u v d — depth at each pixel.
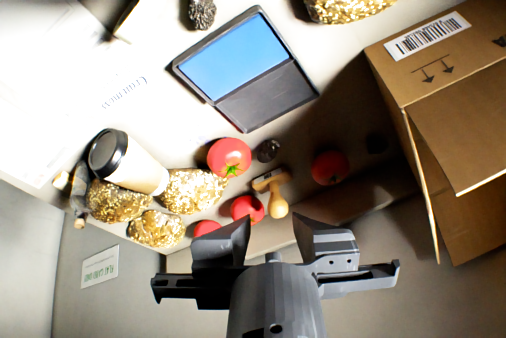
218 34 0.295
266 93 0.378
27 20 0.244
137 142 0.418
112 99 0.349
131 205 0.484
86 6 0.255
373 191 0.527
